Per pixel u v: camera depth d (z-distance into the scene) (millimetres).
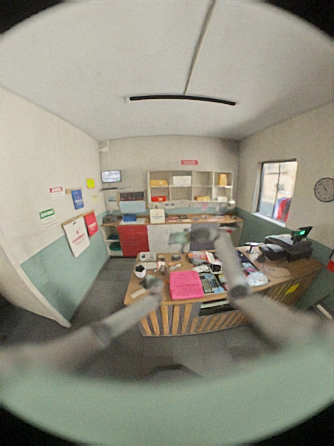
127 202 2393
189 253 1199
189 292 735
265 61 282
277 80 411
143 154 2185
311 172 843
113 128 1579
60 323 938
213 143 2116
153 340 963
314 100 423
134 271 982
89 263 1775
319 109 471
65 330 918
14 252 627
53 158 1030
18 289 742
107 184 2374
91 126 1374
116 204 2537
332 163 584
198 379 451
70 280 1264
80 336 200
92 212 1909
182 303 692
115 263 2386
